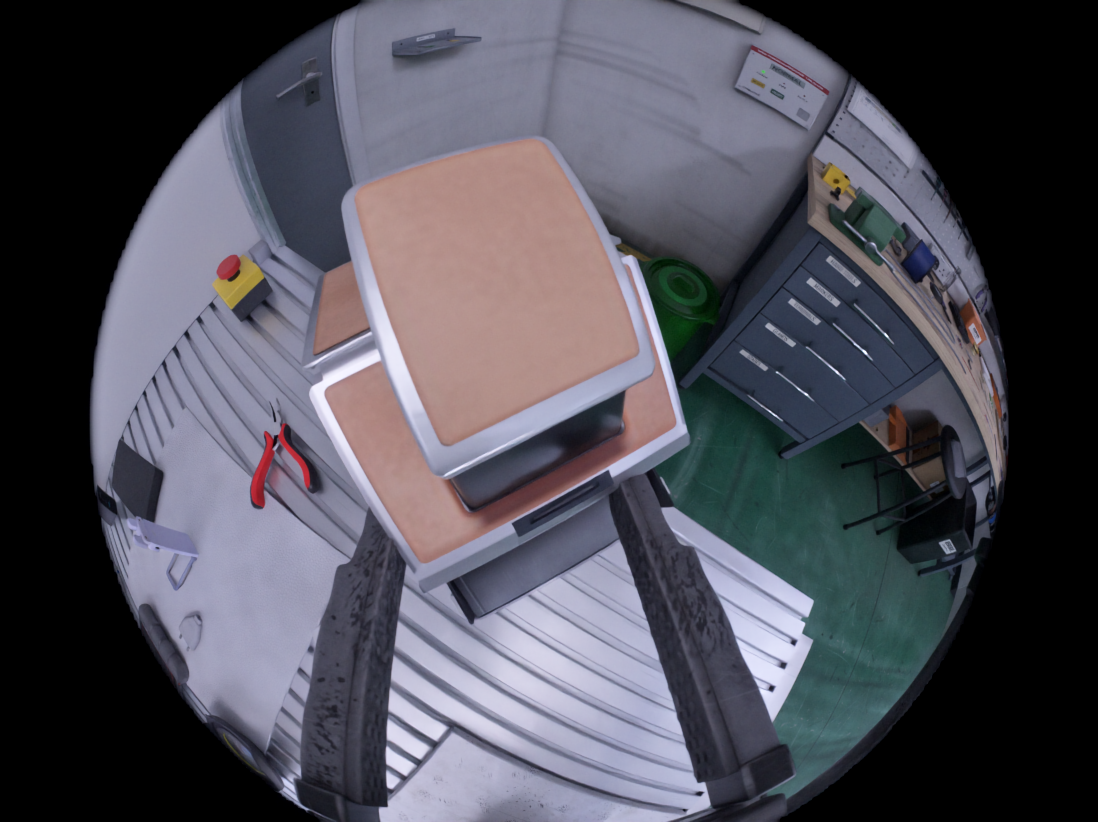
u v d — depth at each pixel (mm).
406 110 769
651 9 665
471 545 102
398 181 57
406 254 59
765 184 1104
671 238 1582
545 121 1372
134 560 231
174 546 235
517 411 72
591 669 321
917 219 714
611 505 128
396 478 91
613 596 342
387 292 59
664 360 114
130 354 273
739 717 53
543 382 73
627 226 1664
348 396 83
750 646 343
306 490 348
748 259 1355
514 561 149
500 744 268
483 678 300
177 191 216
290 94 427
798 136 851
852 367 854
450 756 242
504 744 268
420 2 418
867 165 735
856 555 1241
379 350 61
